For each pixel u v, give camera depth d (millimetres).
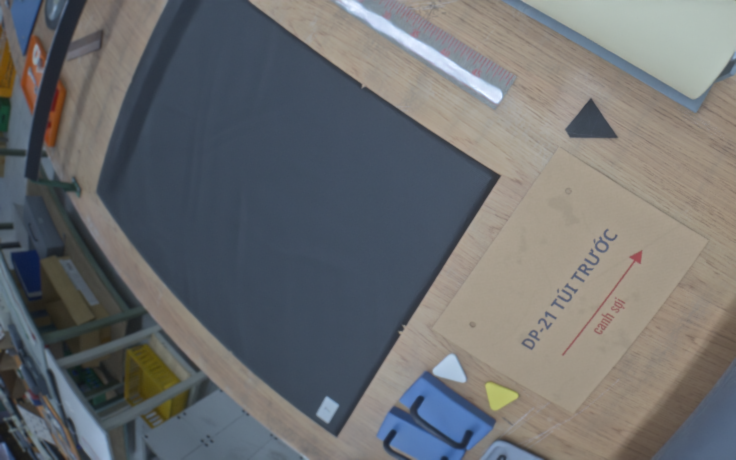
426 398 490
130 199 552
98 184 557
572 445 497
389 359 518
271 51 568
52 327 993
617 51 413
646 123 543
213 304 530
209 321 526
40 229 1069
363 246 535
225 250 539
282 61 566
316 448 500
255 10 577
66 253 1175
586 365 509
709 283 519
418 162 545
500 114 549
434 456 478
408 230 536
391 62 561
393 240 535
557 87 551
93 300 1114
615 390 506
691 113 543
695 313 515
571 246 527
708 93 545
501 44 559
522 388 510
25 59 601
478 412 497
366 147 549
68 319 1040
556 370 510
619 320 515
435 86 556
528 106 549
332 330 523
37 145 438
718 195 531
